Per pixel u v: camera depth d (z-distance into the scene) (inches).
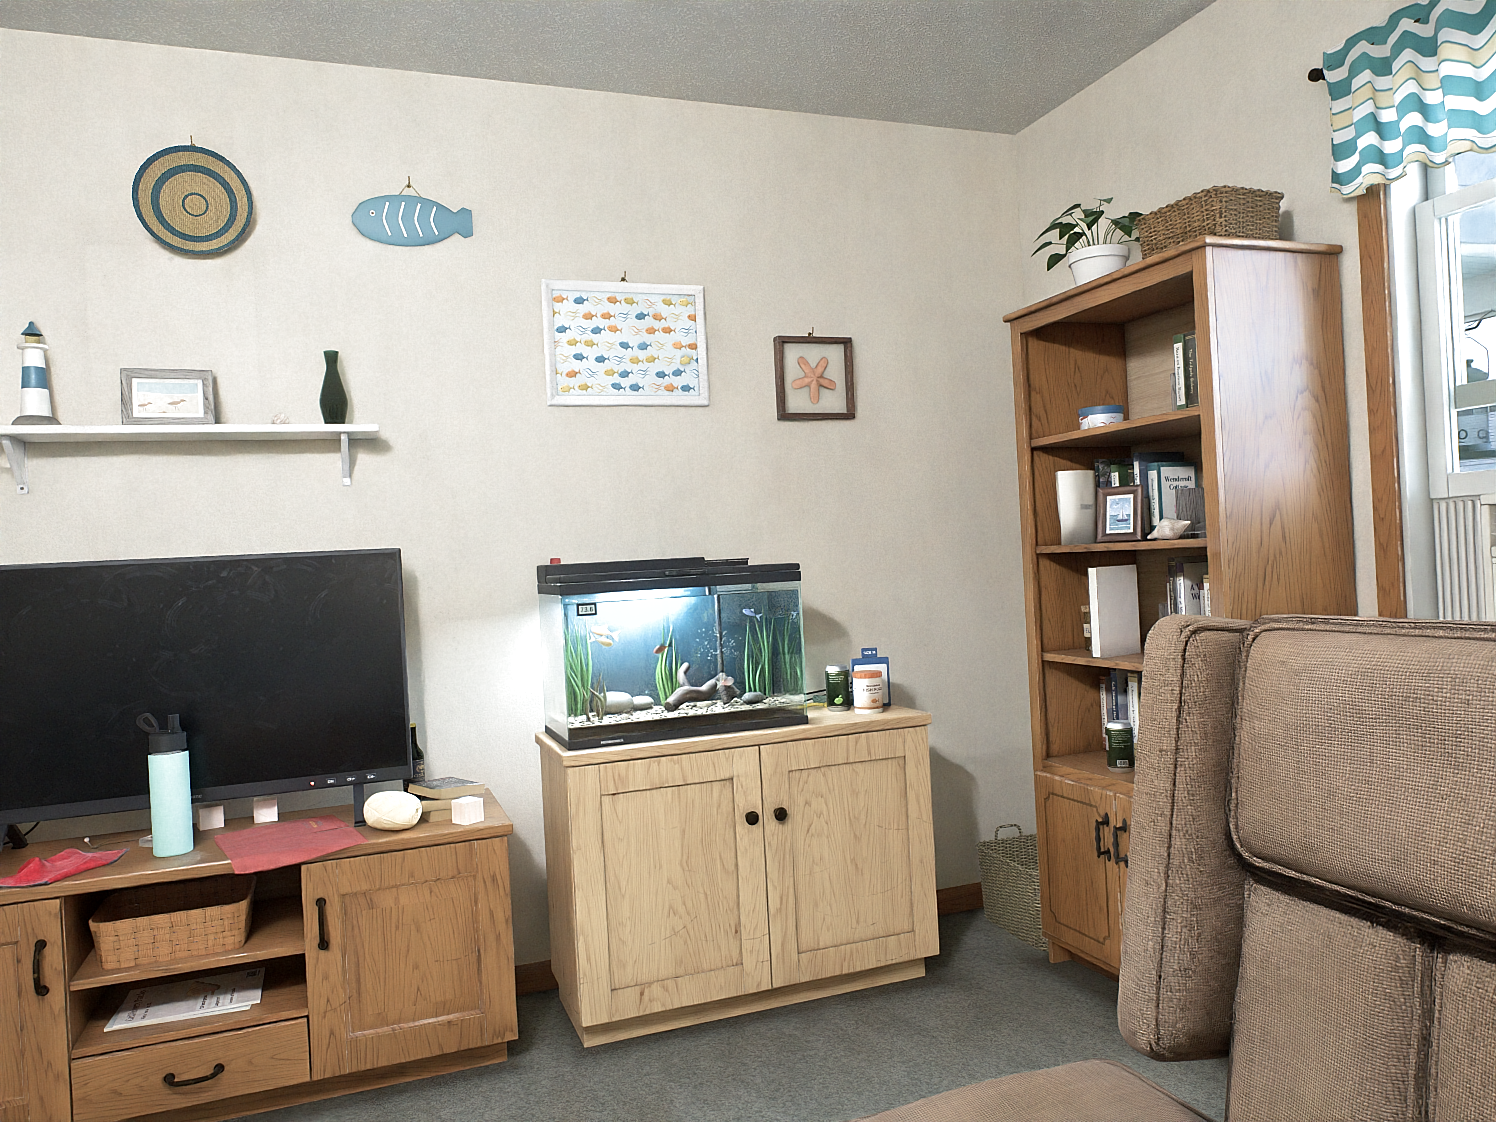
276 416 100.86
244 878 97.60
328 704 99.40
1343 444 92.23
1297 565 90.17
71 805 92.12
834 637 125.69
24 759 90.93
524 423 113.48
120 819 99.78
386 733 101.14
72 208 99.26
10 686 90.67
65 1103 82.63
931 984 109.01
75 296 99.22
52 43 98.92
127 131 100.94
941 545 130.94
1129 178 116.74
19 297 97.67
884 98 122.66
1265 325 89.38
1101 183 121.00
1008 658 134.02
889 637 128.23
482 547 111.74
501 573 112.37
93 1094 83.29
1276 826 31.35
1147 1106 36.22
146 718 94.18
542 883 113.32
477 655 111.37
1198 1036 33.72
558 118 115.30
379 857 90.93
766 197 123.62
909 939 108.14
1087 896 104.47
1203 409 88.37
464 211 111.04
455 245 111.29
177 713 95.03
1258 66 99.94
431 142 110.62
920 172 130.79
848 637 126.33
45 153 98.57
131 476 100.57
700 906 100.81
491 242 112.59
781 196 124.28
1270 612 89.04
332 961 89.49
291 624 98.41
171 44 102.06
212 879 96.81
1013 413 134.89
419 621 109.41
